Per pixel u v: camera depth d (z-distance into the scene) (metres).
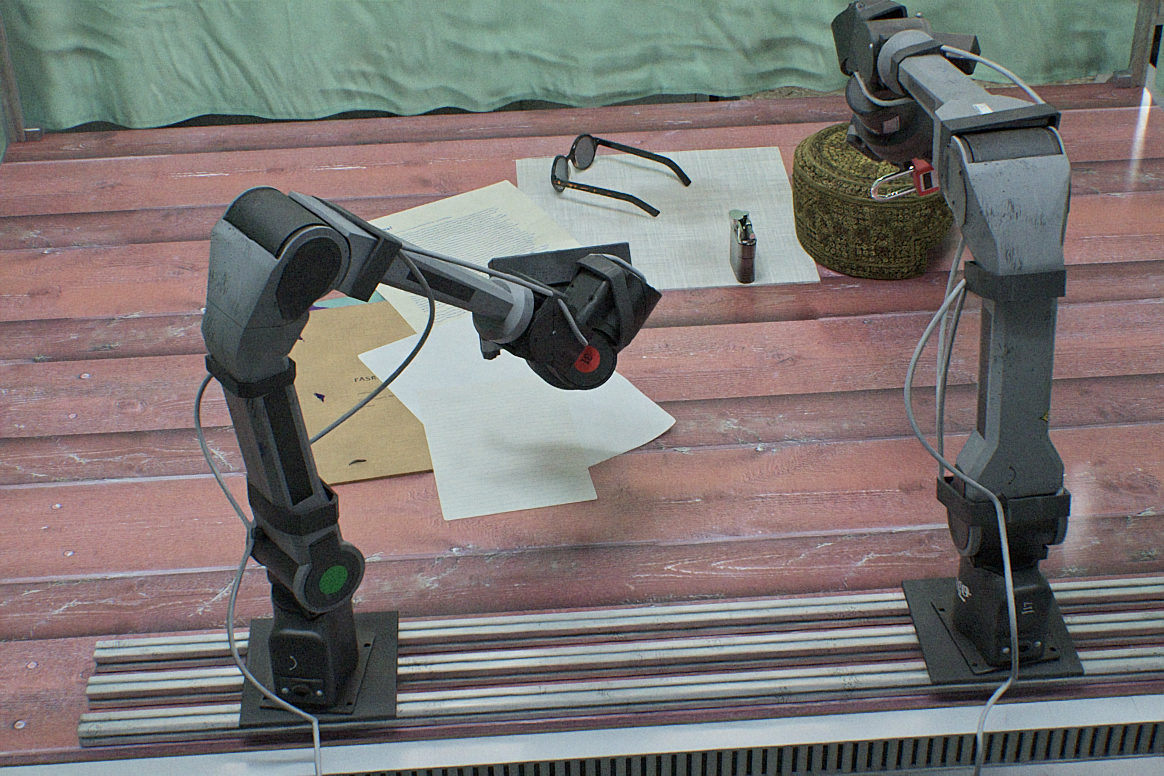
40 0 2.339
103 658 1.603
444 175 2.320
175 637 1.618
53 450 1.875
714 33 2.435
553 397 1.922
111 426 1.906
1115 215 2.207
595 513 1.776
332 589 1.485
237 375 1.354
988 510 1.492
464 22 2.393
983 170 1.411
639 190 2.273
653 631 1.629
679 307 2.065
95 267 2.159
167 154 2.380
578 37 2.408
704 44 2.448
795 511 1.772
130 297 2.105
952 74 1.554
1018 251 1.409
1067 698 1.568
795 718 1.556
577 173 2.311
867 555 1.718
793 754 1.546
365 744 1.544
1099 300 2.059
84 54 2.403
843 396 1.922
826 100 2.464
